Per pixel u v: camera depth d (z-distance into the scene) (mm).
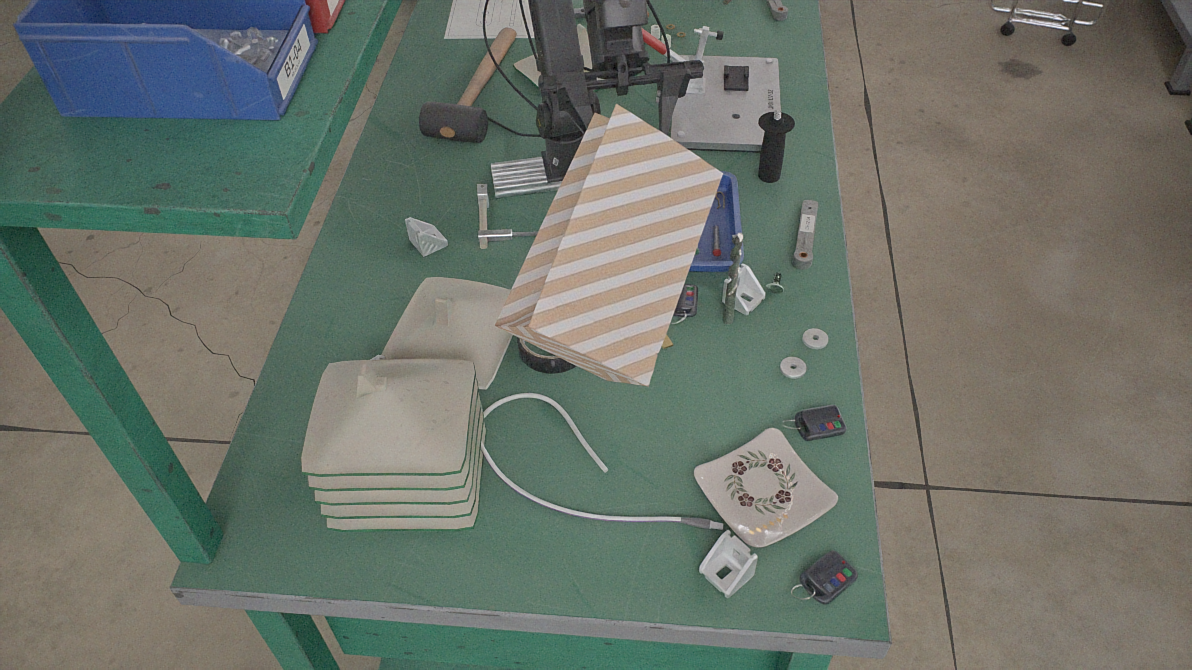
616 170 932
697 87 1558
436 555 1030
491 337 1213
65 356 773
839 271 1302
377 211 1405
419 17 1763
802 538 1034
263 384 1192
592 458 1109
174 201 644
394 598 998
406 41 1709
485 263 1327
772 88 1562
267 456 1120
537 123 1374
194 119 705
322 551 1036
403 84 1620
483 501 1073
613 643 1197
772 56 1653
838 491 1072
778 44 1677
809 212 1371
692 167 977
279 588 1008
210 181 657
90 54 669
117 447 868
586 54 1594
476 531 1048
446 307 1177
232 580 1015
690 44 1683
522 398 1169
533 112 1559
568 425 1141
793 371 1182
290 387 1188
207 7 750
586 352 905
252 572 1021
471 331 1199
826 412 1130
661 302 952
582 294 908
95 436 858
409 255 1341
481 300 1233
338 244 1359
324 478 991
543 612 984
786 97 1572
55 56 672
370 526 1047
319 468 969
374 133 1531
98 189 654
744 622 972
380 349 1227
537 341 938
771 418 1141
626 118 941
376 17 795
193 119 705
